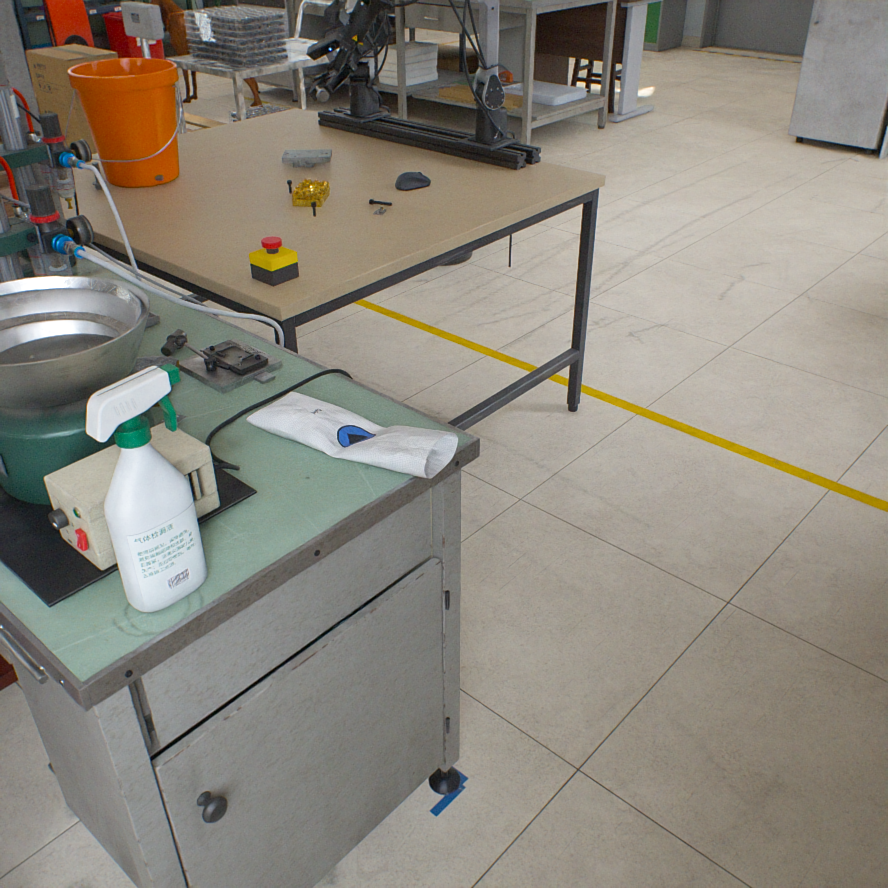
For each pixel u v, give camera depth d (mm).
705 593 2047
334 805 1323
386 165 2445
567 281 3606
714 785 1617
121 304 1139
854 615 1983
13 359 1101
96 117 2178
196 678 1023
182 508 904
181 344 1370
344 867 1488
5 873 1484
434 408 2759
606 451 2549
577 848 1515
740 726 1728
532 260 3803
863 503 2333
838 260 3782
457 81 6066
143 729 995
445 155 2528
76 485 959
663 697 1790
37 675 1020
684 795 1600
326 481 1135
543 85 5714
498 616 1988
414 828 1548
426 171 2394
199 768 1055
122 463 859
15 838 1537
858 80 4984
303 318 1718
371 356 3058
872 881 1462
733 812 1571
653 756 1671
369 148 2597
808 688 1807
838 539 2208
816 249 3893
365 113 2733
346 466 1164
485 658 1882
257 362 1370
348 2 2469
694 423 2675
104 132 2196
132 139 2202
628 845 1519
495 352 3077
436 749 1512
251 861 1211
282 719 1145
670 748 1686
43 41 7251
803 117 5264
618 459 2514
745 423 2674
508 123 5871
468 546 2194
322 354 3073
